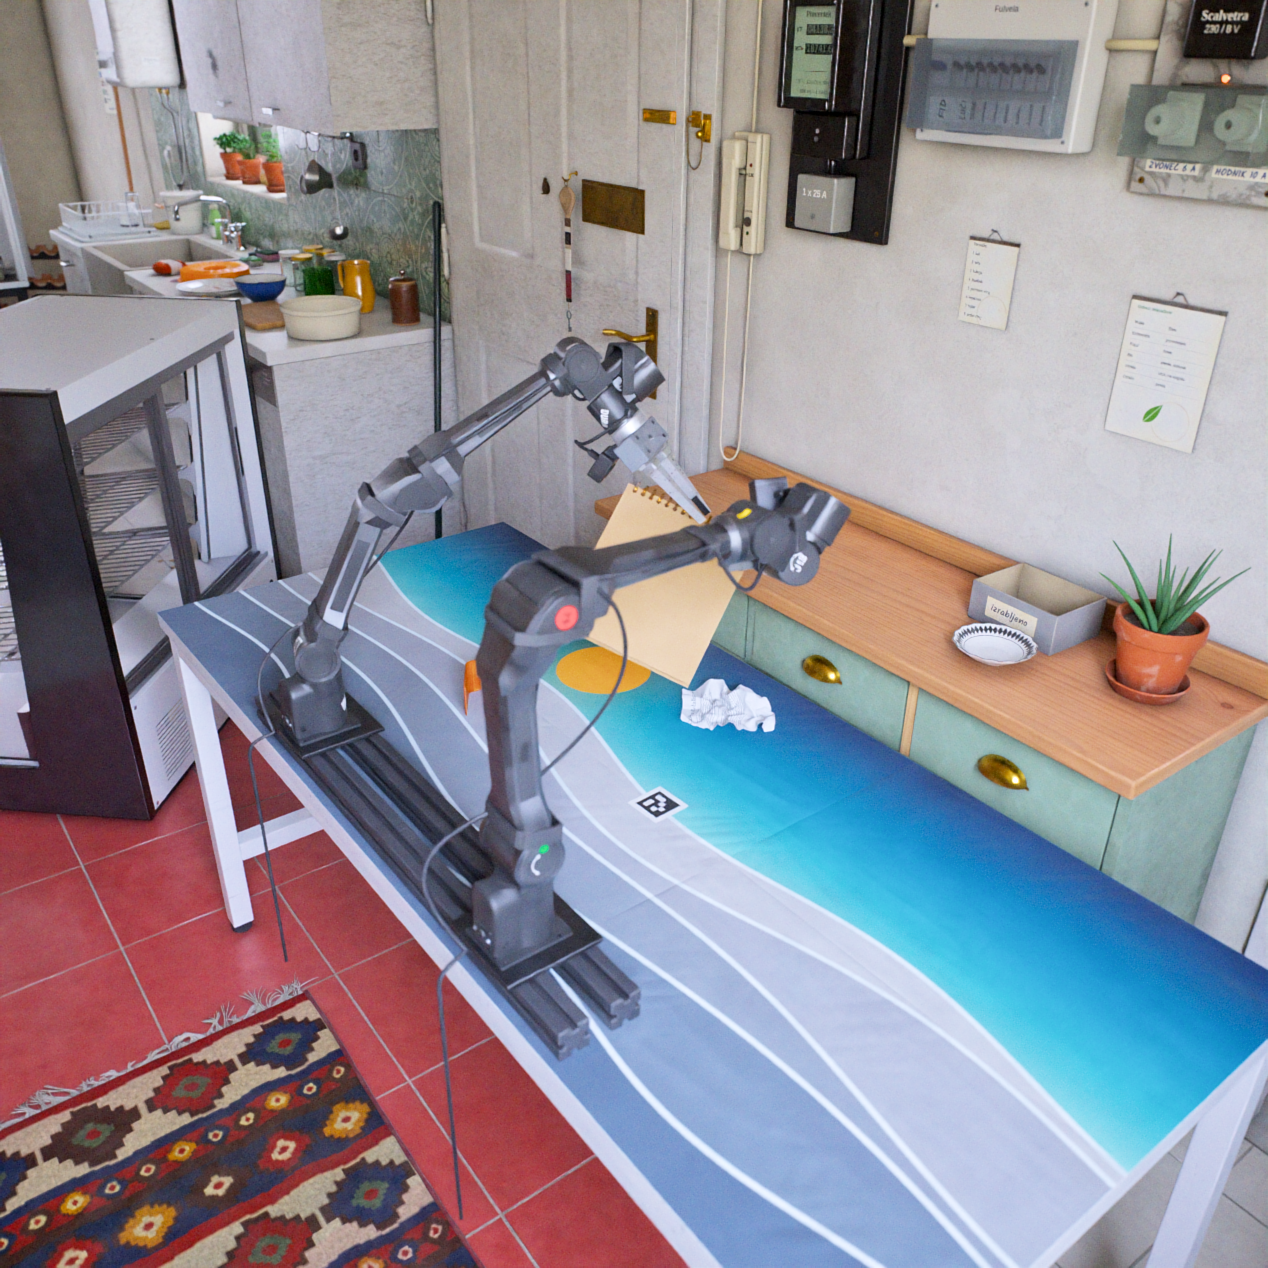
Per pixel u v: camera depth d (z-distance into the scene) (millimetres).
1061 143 1686
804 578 1294
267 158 4784
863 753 1695
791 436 2414
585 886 1424
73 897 2500
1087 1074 1175
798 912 1387
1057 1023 1235
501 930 1226
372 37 3004
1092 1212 1047
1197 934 1360
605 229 2687
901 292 2074
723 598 1591
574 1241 1802
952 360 2025
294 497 3377
